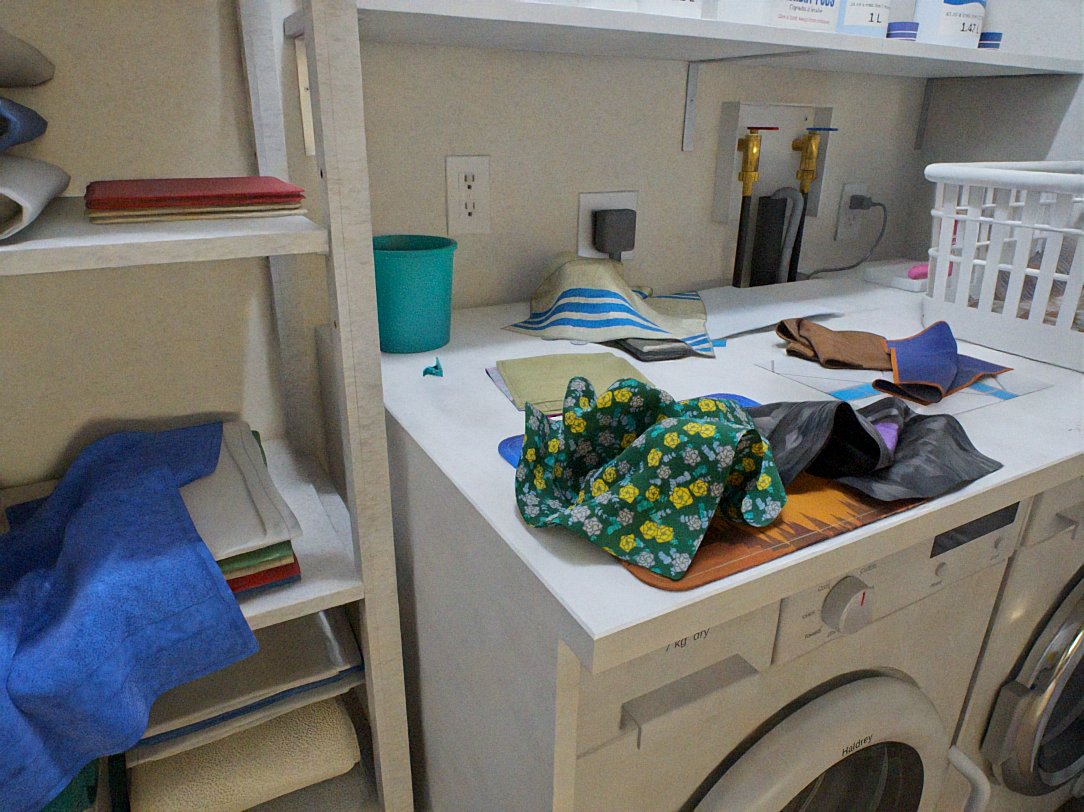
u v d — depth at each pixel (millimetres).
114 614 604
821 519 523
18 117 505
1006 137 1346
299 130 910
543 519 514
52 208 705
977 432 684
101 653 591
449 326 923
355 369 632
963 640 825
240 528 686
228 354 959
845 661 703
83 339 870
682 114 1180
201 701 773
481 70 996
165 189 645
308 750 784
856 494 559
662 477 470
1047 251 848
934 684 827
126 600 609
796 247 1346
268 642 862
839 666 701
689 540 465
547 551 487
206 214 637
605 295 954
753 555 479
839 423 601
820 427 559
